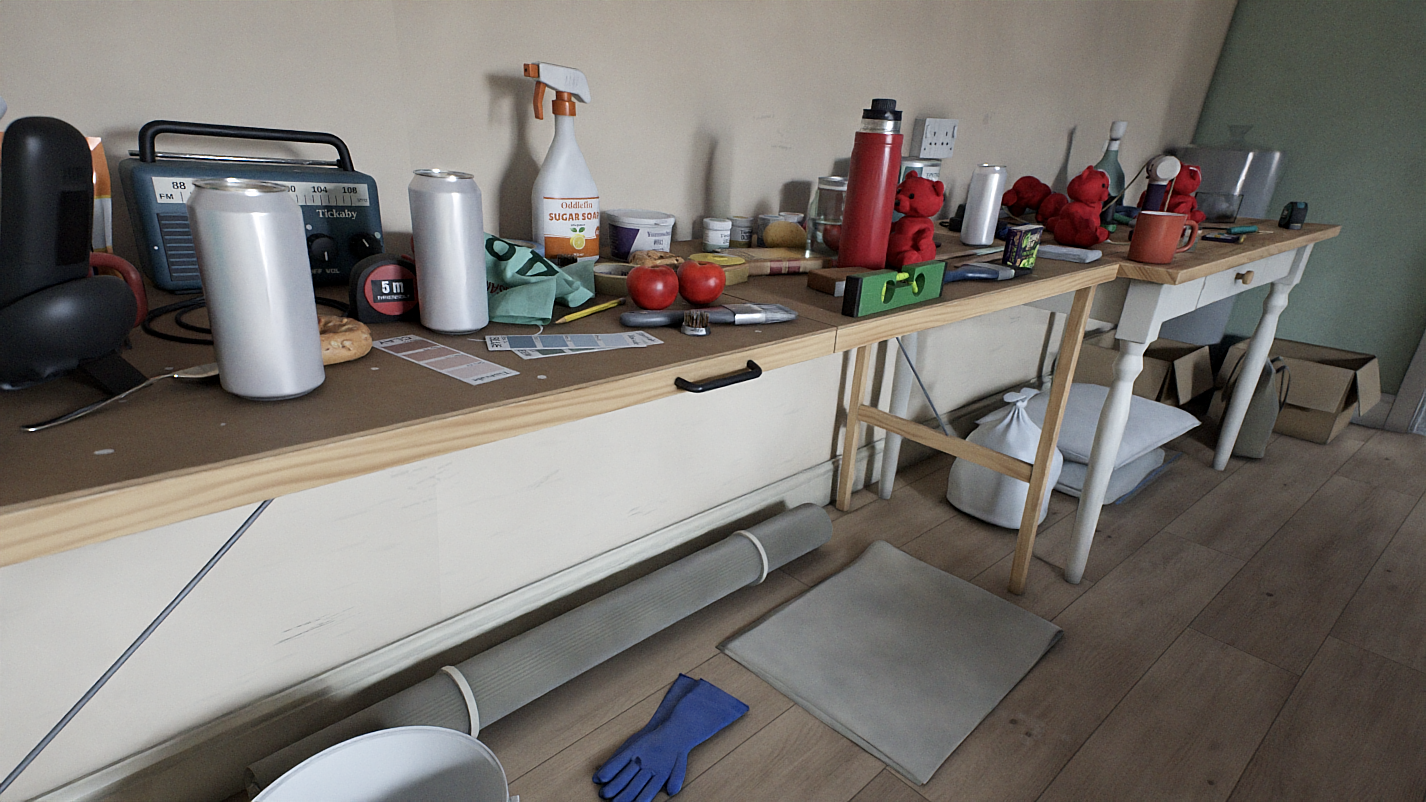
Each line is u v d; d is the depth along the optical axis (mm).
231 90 1002
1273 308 2476
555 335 872
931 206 1348
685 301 1074
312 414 632
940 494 2332
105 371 640
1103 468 1831
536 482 1486
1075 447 2279
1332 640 1842
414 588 1374
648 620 1545
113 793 1143
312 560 1237
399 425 627
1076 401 2476
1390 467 2804
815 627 1680
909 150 2018
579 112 1325
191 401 640
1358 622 1919
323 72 1060
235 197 593
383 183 1144
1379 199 3039
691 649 1596
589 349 838
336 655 1314
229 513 1138
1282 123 3170
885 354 2235
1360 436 3062
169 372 692
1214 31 3142
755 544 1763
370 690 1357
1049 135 2513
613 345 854
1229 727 1548
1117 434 1800
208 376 664
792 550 1839
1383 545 2280
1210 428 3029
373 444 618
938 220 2217
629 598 1542
